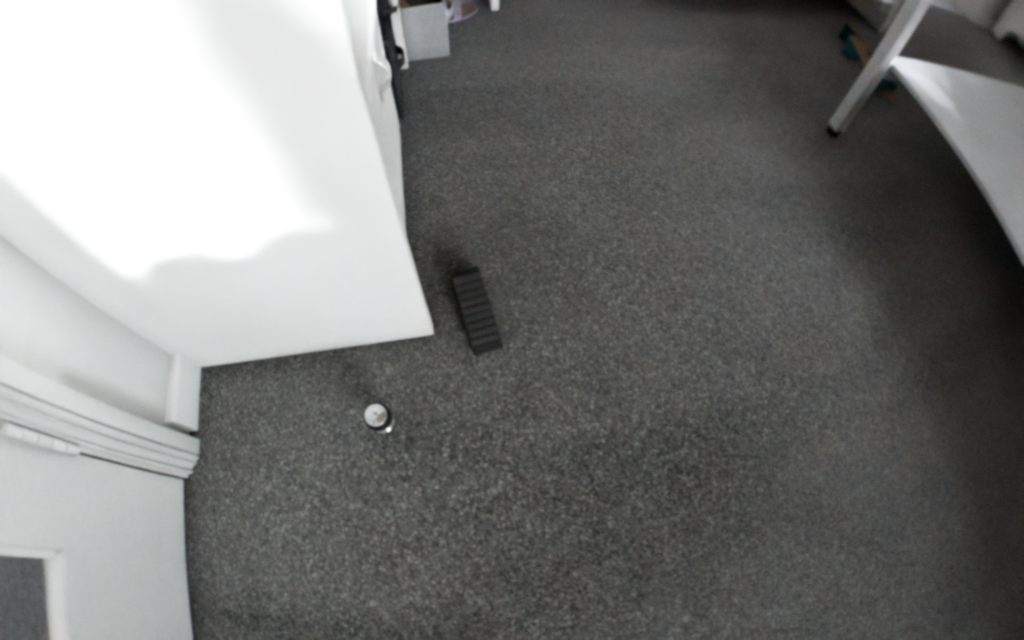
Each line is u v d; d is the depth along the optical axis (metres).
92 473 0.382
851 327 0.685
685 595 0.515
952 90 0.678
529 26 1.022
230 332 0.557
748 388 0.640
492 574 0.531
